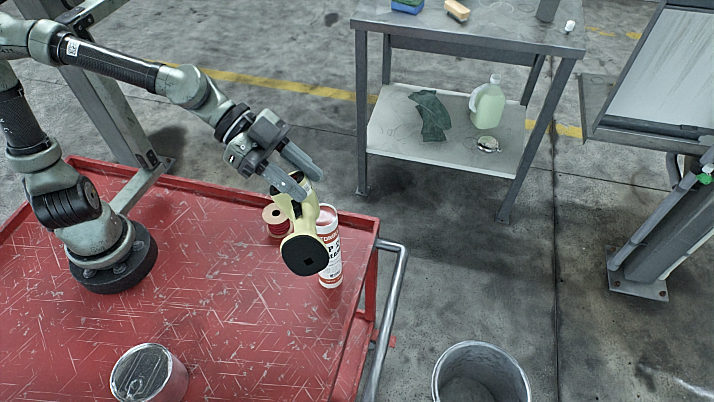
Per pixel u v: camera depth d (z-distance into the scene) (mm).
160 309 900
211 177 2122
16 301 914
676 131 1269
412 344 1596
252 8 3159
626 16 3051
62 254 986
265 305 904
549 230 1911
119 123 912
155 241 998
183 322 882
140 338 861
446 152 1798
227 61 2740
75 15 743
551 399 1474
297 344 852
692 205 1388
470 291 1728
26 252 990
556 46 1257
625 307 1681
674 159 1466
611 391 1488
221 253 984
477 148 1812
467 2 1418
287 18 3067
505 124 1904
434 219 1953
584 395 1481
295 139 2287
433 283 1752
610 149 2224
